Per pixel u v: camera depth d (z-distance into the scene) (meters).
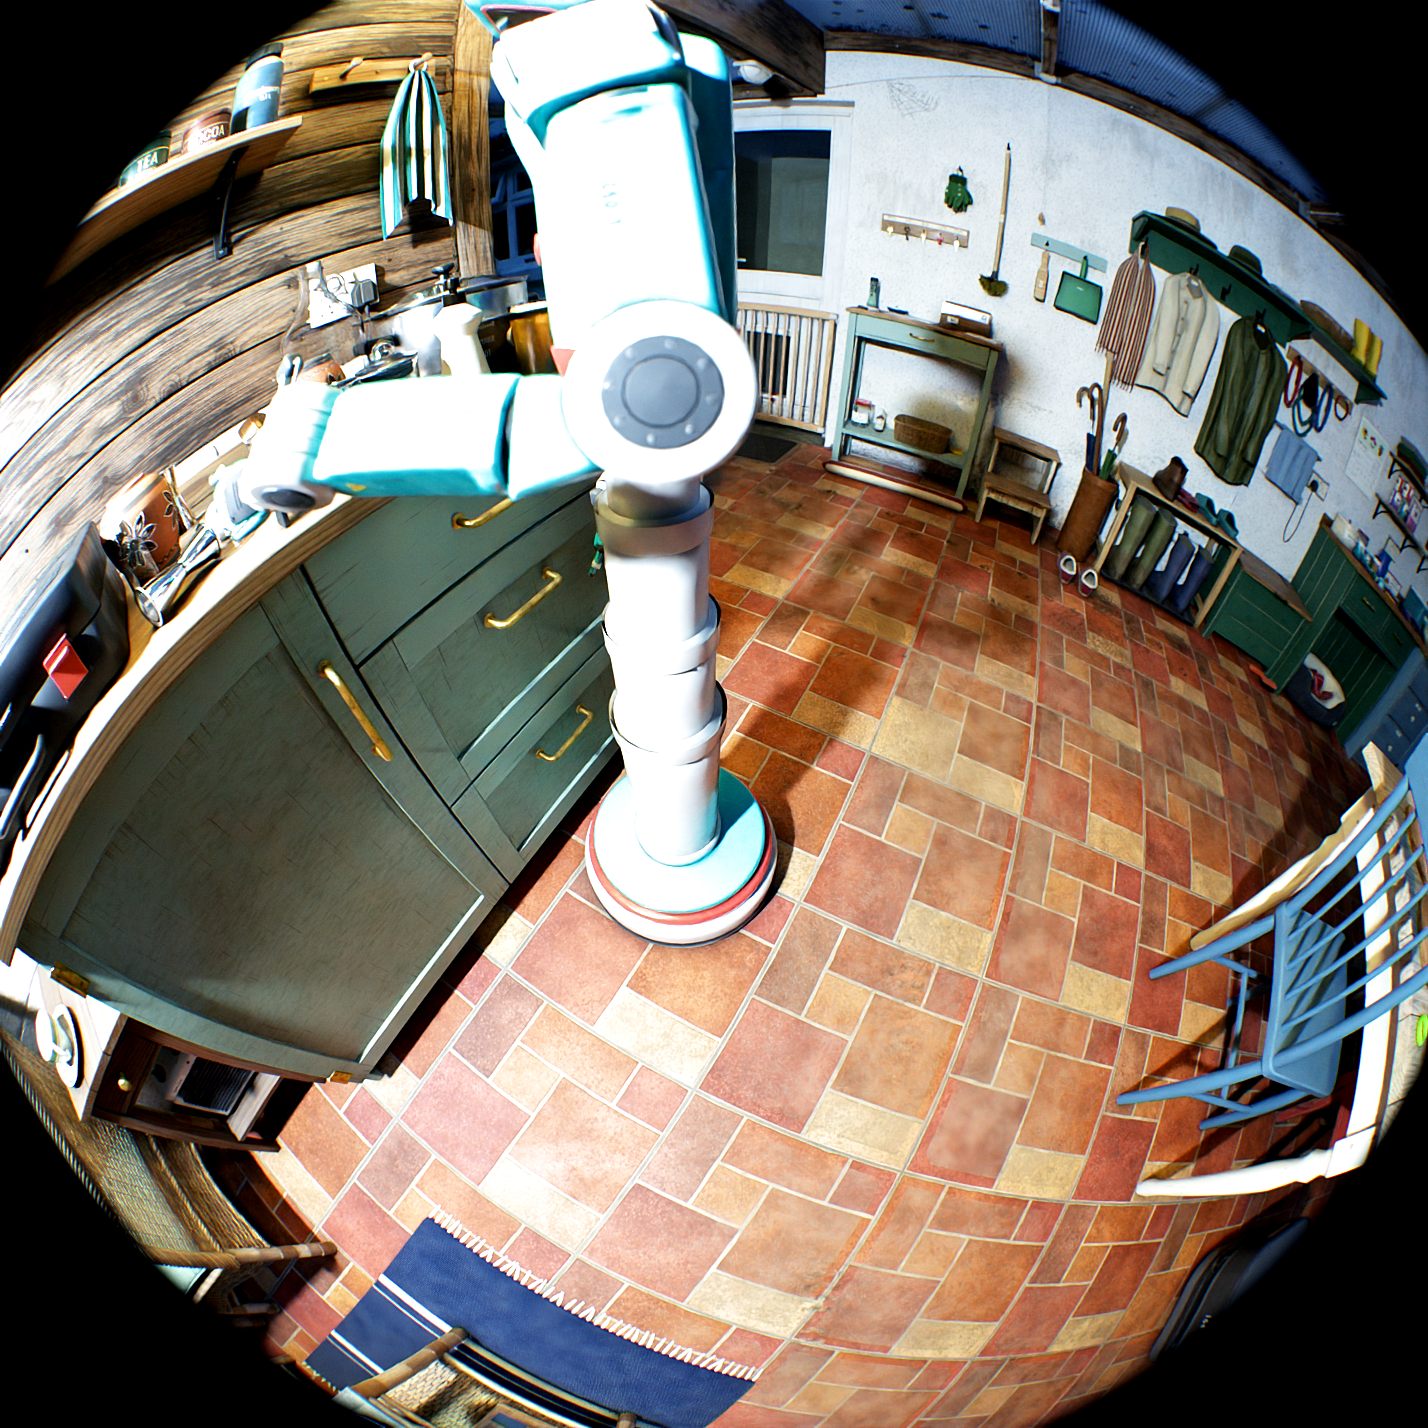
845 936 0.984
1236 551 1.417
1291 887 0.546
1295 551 1.331
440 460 0.188
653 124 0.114
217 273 0.277
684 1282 0.487
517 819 0.907
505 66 0.077
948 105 0.923
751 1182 0.646
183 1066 0.345
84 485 0.241
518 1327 0.350
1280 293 0.541
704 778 0.749
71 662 0.158
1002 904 1.013
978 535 2.085
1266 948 0.770
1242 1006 0.556
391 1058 0.738
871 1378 0.261
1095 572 1.838
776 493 2.221
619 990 0.904
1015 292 1.544
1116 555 1.884
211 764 0.331
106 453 0.261
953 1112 0.711
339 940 0.552
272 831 0.422
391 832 0.615
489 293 0.496
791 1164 0.669
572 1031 0.839
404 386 0.180
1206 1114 0.517
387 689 0.533
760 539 1.947
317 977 0.516
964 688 1.452
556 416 0.189
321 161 0.279
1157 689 1.482
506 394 0.186
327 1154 0.538
